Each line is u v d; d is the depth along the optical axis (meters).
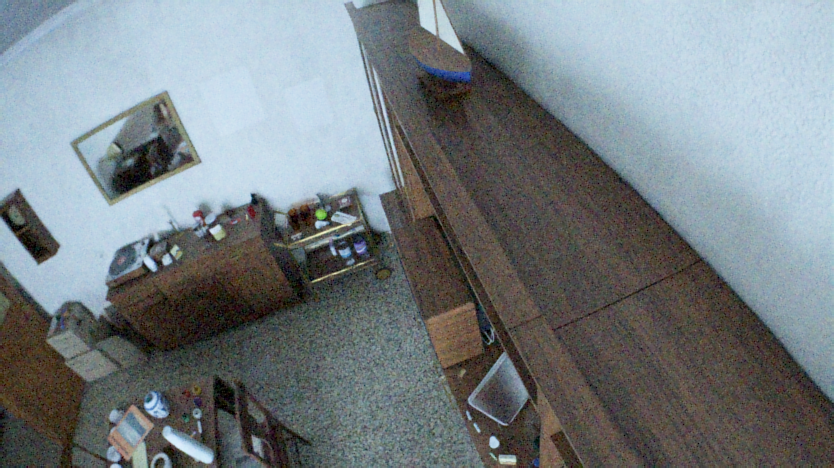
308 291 3.268
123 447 1.465
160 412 1.624
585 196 0.769
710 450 0.436
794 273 0.482
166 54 1.859
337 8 2.251
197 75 2.057
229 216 2.686
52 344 2.107
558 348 0.498
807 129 0.397
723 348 0.533
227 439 1.872
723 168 0.552
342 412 2.529
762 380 0.492
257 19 2.046
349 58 2.511
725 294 0.598
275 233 2.742
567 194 0.775
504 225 0.723
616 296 0.608
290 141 2.687
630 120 0.722
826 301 0.440
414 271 1.787
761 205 0.506
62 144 1.717
